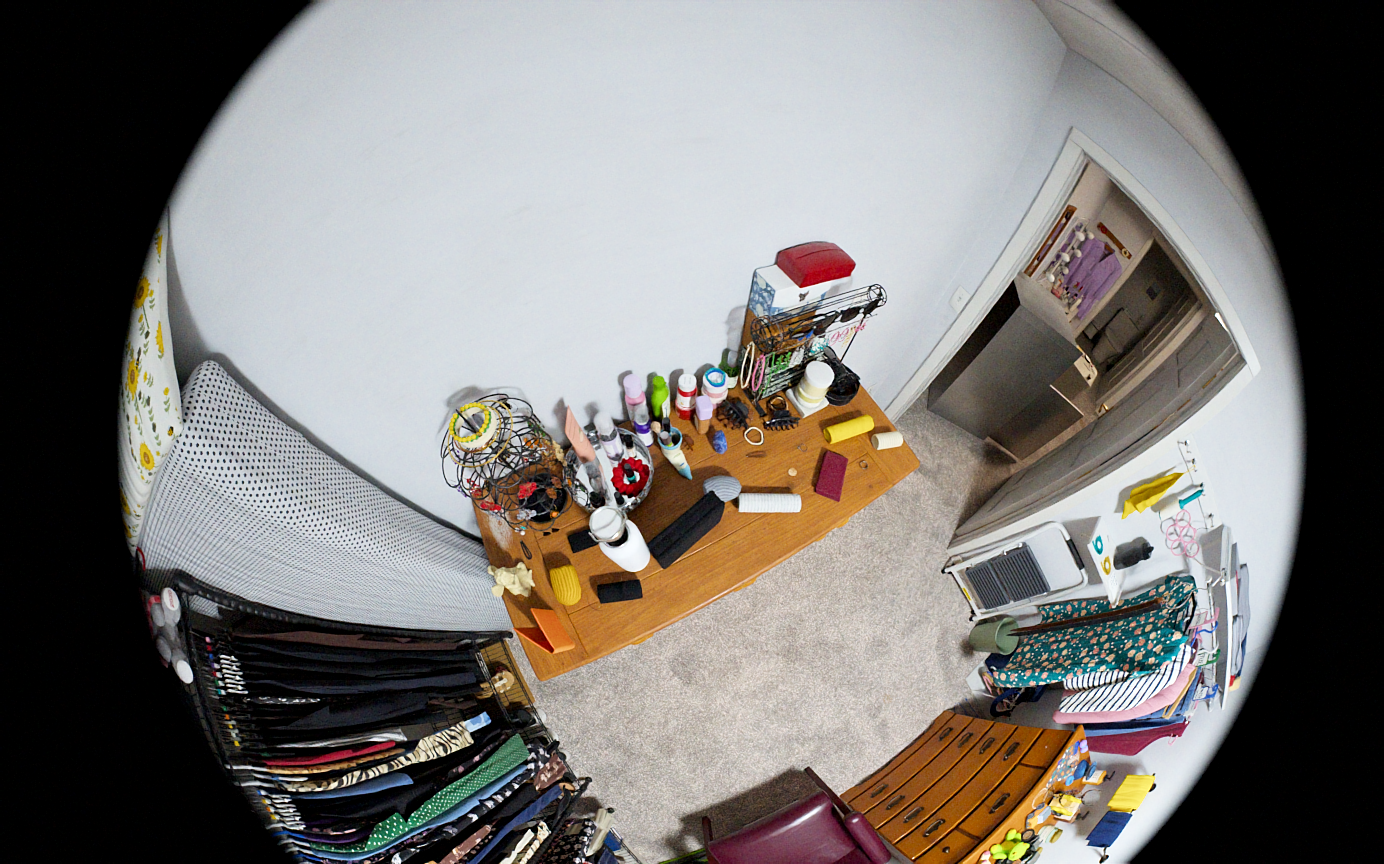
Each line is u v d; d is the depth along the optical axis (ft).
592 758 4.339
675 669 5.233
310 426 1.222
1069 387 6.387
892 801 3.233
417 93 0.554
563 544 2.523
